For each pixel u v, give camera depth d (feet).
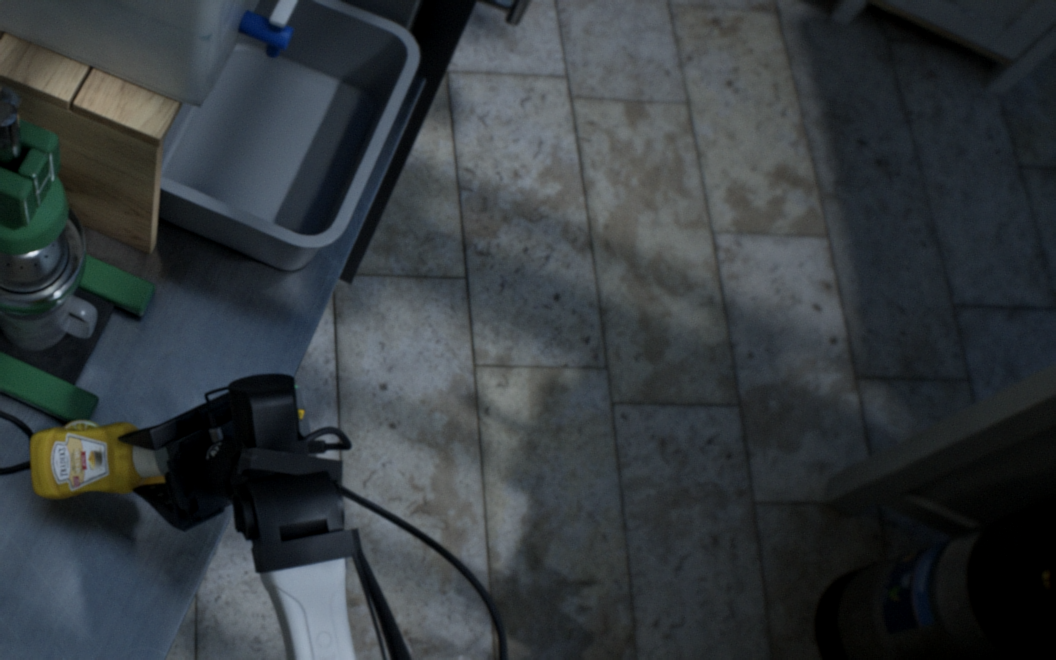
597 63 8.332
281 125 4.919
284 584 3.091
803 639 6.924
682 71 8.324
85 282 4.596
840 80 8.315
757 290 7.725
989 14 7.769
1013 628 5.261
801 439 7.365
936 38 8.467
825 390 7.480
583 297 7.702
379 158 4.883
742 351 7.574
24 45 4.024
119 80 3.976
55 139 3.435
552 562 7.102
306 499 3.153
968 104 8.265
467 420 7.412
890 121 8.200
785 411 7.431
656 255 7.809
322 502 3.150
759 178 8.021
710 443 7.357
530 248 7.822
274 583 3.105
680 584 7.049
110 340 4.605
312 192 4.812
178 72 3.781
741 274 7.765
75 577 4.292
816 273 7.771
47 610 4.251
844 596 6.710
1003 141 8.158
